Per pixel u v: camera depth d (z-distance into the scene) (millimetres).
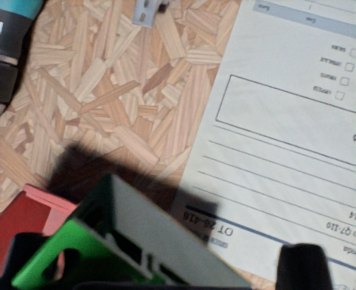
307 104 486
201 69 510
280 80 493
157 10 509
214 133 502
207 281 210
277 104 492
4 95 531
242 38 503
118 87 526
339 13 486
